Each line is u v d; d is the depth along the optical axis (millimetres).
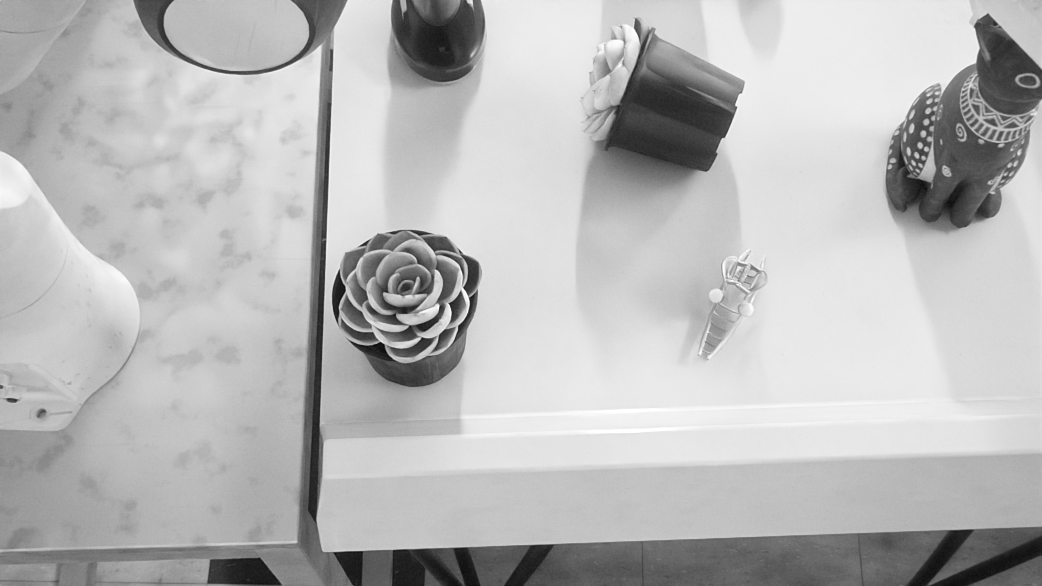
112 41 1261
